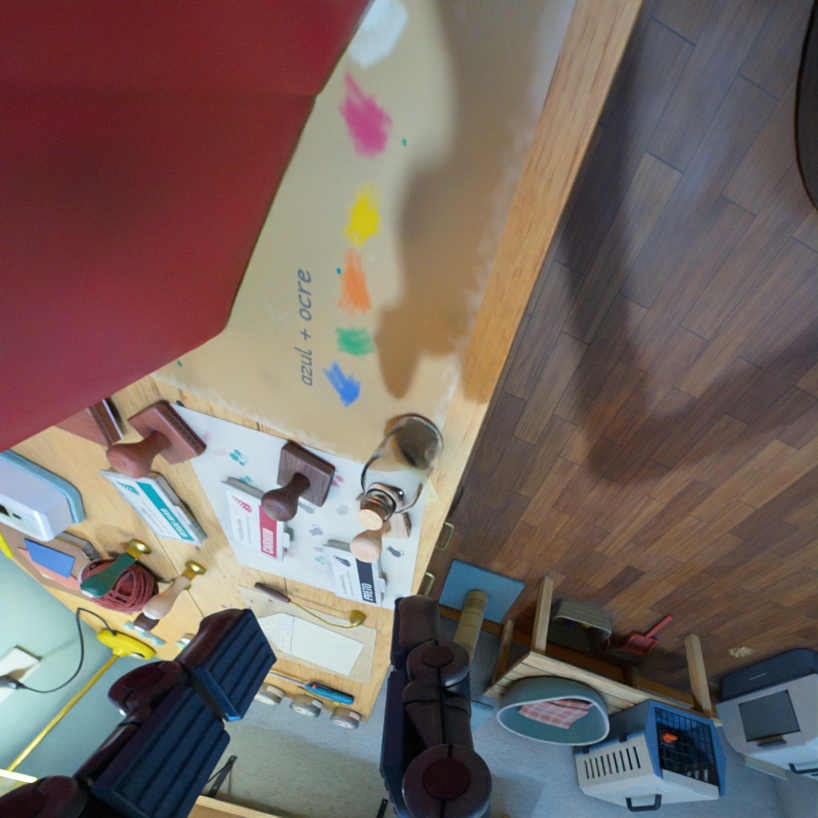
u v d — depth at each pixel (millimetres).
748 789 1664
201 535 420
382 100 150
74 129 88
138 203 117
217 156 130
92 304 132
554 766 1435
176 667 86
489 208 167
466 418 249
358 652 602
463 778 58
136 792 67
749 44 476
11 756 772
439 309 203
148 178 114
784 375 741
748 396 783
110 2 75
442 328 209
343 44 137
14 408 137
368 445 283
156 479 356
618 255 656
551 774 1415
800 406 778
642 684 1778
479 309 199
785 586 1170
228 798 1074
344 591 436
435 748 64
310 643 616
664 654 1617
